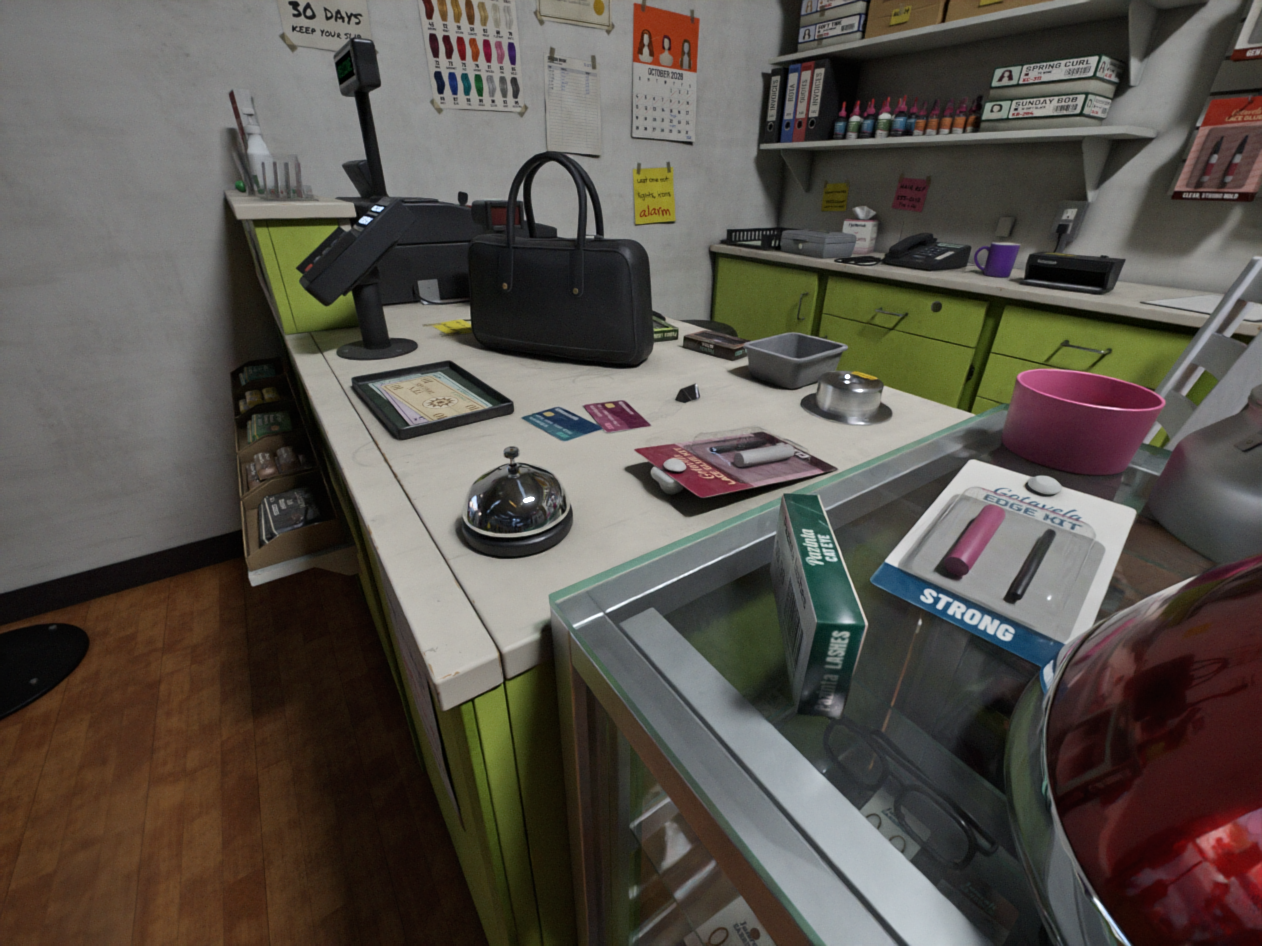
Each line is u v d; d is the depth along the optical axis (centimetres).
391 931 93.6
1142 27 143.7
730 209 245.7
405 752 122.6
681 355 83.3
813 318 213.8
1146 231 159.2
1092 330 141.3
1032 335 152.6
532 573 37.0
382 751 122.8
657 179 218.8
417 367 72.7
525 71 176.7
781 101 222.5
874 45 187.9
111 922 94.2
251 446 112.1
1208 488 34.1
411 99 162.3
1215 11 138.4
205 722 128.7
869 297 190.0
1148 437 123.5
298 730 127.1
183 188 141.8
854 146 208.5
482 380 71.9
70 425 147.2
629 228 220.4
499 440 55.6
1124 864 14.5
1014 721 21.0
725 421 60.7
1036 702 20.1
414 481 47.9
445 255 114.5
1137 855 14.3
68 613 159.8
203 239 147.9
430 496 45.7
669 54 201.6
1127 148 158.0
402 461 51.2
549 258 73.2
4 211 126.3
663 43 198.8
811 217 249.4
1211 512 33.9
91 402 147.8
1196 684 14.9
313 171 155.7
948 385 175.3
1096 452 42.9
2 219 126.6
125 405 152.1
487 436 56.4
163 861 102.6
